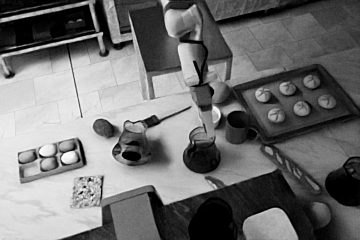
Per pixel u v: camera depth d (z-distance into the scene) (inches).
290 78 57.70
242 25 121.83
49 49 116.78
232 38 117.79
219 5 111.58
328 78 57.23
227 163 48.52
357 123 52.08
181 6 37.91
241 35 118.61
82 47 116.97
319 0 129.20
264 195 40.36
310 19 122.88
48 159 47.47
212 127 41.91
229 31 120.05
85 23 108.40
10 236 43.07
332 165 47.91
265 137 50.84
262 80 57.35
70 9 114.67
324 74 57.93
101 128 50.05
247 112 53.70
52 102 102.56
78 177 47.44
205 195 40.55
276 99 55.02
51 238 42.79
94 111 100.09
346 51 61.58
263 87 56.64
